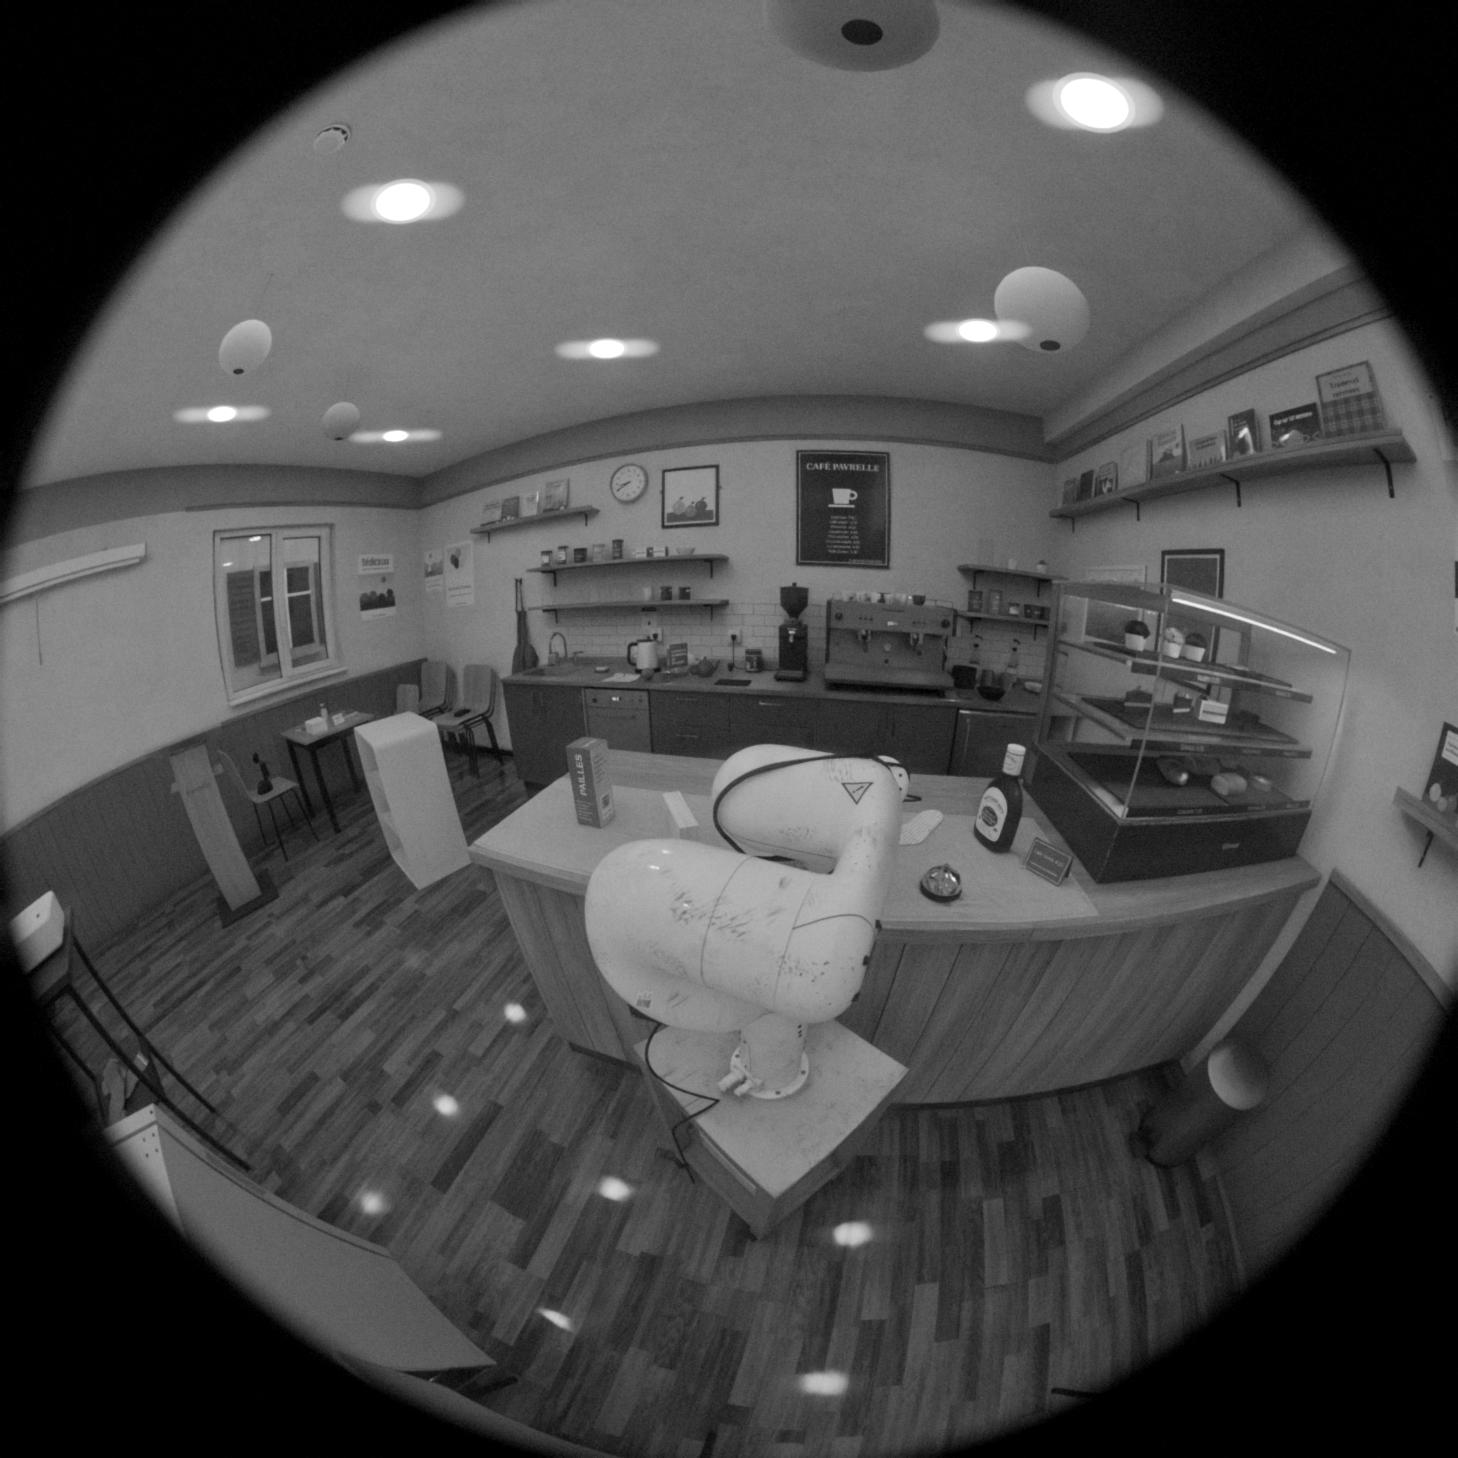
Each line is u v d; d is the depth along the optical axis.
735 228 0.860
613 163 0.485
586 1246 0.481
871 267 1.033
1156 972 0.619
